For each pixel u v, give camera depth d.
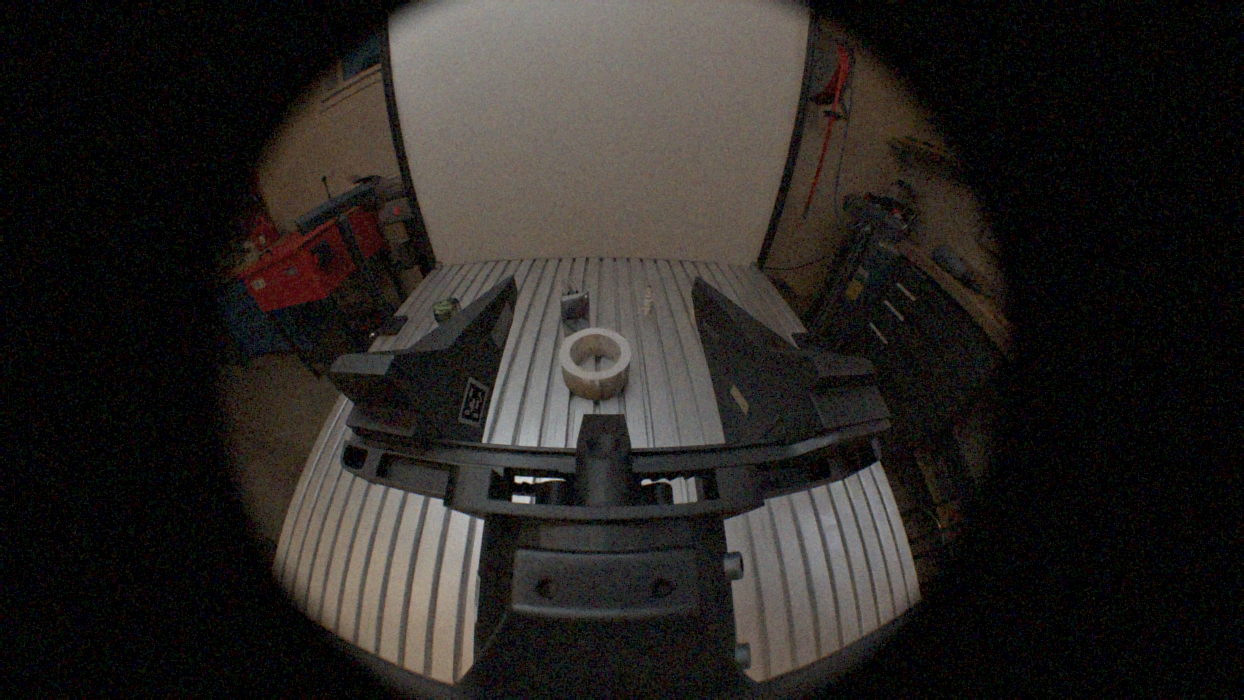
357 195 0.320
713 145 0.499
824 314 0.428
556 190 0.587
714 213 0.627
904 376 0.700
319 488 0.250
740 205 0.605
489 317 0.098
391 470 0.062
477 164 0.519
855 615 0.155
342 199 0.296
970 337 0.401
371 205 0.781
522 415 0.394
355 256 0.368
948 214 0.624
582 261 0.710
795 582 0.210
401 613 0.169
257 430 0.852
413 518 0.257
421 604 0.184
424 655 0.140
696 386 0.424
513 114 0.442
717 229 0.659
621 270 0.678
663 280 0.649
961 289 0.407
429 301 0.585
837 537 0.238
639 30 0.311
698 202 0.608
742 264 0.734
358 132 0.733
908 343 0.681
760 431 0.078
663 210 0.628
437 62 0.314
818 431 0.052
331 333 1.263
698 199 0.602
